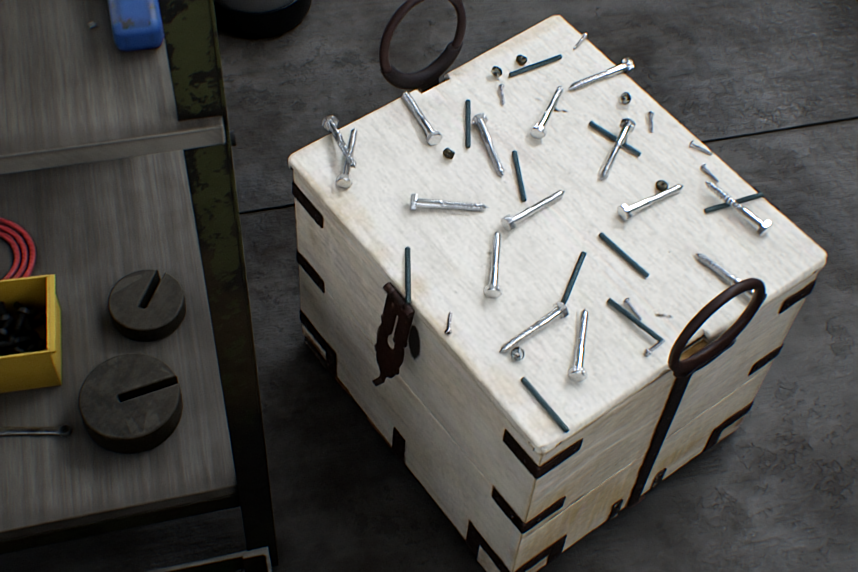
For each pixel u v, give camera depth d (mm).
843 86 2062
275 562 1540
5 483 1360
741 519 1610
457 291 1325
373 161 1424
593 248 1365
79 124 888
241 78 2022
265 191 1890
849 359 1757
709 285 1342
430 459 1525
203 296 1509
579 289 1333
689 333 1203
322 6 2126
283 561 1552
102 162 1623
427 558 1562
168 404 1382
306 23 2101
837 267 1849
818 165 1962
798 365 1748
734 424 1651
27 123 886
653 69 2070
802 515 1617
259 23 2040
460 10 1476
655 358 1287
